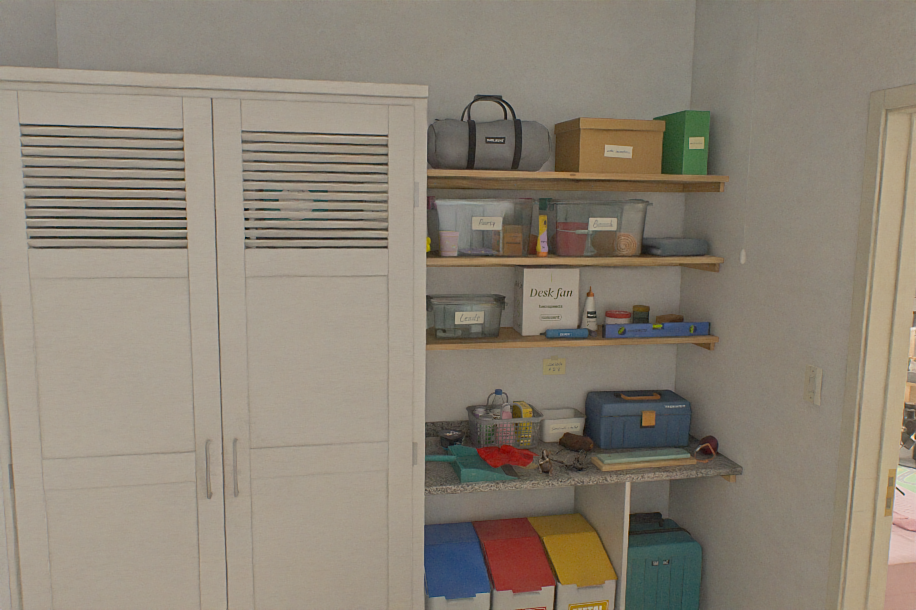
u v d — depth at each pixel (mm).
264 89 2008
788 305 2426
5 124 1902
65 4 2530
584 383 3108
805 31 2325
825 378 2256
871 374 2100
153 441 2092
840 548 2185
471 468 2631
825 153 2242
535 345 2690
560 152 2844
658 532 2932
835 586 2208
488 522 2974
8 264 1948
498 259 2618
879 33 2024
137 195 1999
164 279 2038
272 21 2669
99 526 2094
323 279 2125
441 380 2981
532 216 2963
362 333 2169
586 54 2917
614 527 2746
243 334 2094
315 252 2103
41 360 2003
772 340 2513
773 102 2489
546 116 2919
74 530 2082
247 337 2104
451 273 2929
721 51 2798
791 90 2396
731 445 2768
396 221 2137
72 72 1909
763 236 2555
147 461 2089
